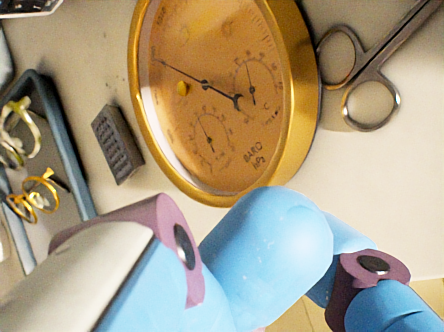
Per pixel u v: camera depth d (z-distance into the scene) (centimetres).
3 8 35.2
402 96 22.2
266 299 9.5
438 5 19.8
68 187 46.7
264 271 9.3
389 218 24.1
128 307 5.4
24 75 44.8
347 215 25.8
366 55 22.6
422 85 21.4
